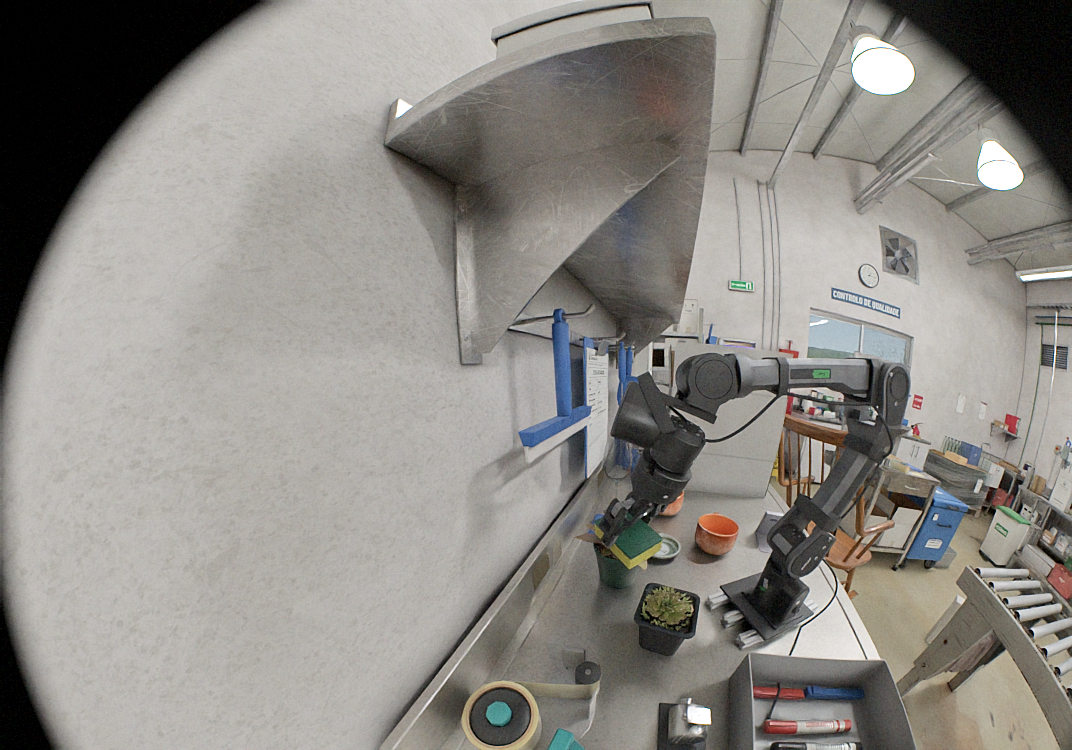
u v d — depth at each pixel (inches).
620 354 28.73
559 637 15.87
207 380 2.59
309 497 5.61
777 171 55.79
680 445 11.53
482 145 4.95
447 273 8.62
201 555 2.77
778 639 13.72
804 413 102.81
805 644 12.81
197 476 2.70
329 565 6.26
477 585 13.99
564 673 13.45
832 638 12.54
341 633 6.48
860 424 10.08
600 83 2.55
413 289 7.45
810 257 80.00
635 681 12.82
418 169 5.27
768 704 10.00
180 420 2.16
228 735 2.08
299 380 4.83
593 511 30.73
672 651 13.65
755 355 25.67
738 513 29.20
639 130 4.42
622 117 3.90
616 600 18.66
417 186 5.66
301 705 4.59
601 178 6.18
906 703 18.96
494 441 14.12
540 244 8.03
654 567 21.77
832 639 12.47
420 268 7.39
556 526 21.53
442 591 11.33
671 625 13.20
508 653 14.56
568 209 7.10
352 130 2.44
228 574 3.39
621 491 35.83
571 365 23.39
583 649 13.03
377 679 7.63
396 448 8.40
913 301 60.31
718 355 9.66
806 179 57.67
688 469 12.62
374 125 2.84
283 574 4.85
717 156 69.86
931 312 56.03
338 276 4.86
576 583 20.46
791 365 9.14
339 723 5.68
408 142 3.87
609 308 32.77
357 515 7.19
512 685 11.04
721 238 93.88
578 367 25.24
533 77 2.29
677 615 13.33
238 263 2.24
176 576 2.09
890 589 43.59
